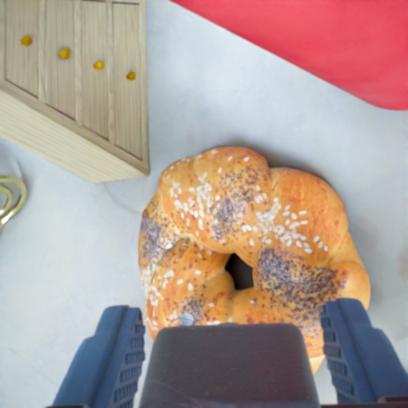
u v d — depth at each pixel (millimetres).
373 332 164
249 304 218
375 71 174
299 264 210
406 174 219
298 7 131
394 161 222
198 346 107
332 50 155
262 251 216
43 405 306
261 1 126
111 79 265
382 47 161
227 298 232
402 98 202
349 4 138
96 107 256
